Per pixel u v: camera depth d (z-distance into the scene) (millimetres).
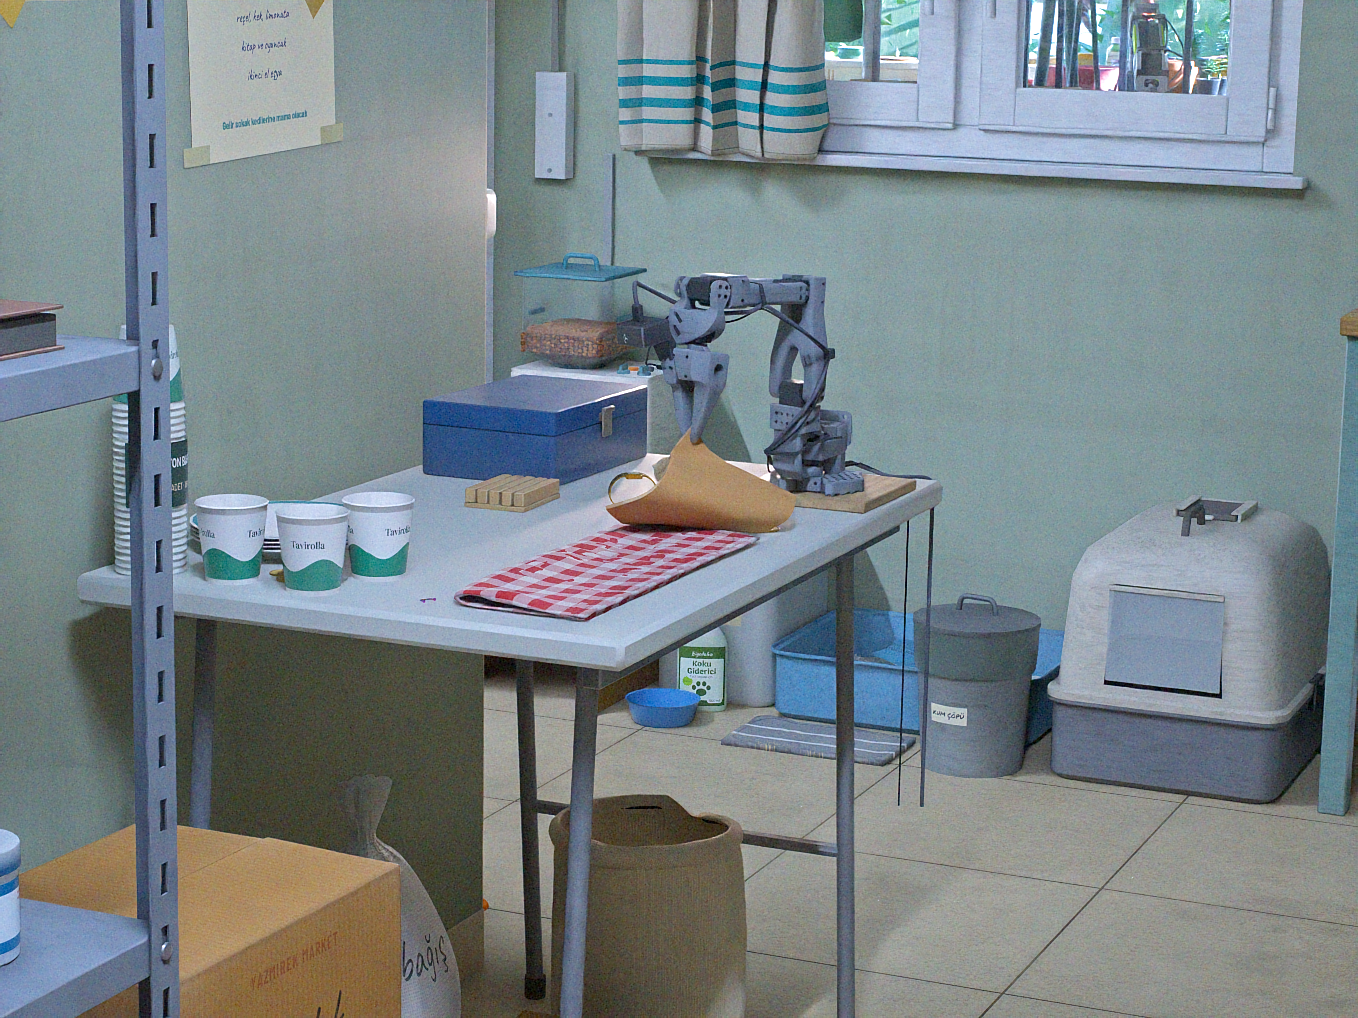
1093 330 5188
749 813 4563
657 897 3287
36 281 2820
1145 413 5175
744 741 4941
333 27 3289
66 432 2889
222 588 2821
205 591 2815
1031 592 5319
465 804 3778
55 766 2925
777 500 3136
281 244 3230
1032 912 4119
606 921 3304
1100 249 5158
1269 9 4979
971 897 4179
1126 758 4724
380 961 2650
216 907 2530
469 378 3676
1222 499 4974
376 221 3421
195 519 3002
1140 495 5205
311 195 3279
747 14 5236
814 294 3229
